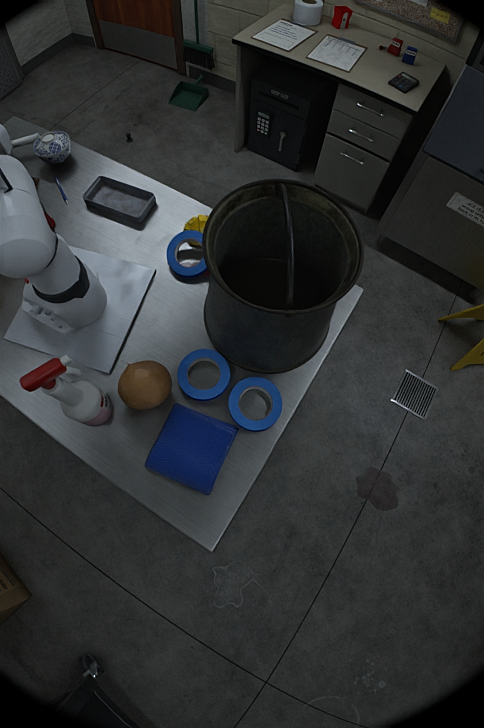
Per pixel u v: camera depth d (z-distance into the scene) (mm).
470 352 1671
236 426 802
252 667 1340
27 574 1430
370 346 1855
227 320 716
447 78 1691
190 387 812
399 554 1510
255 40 1596
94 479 1587
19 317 869
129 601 1417
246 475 767
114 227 983
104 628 1372
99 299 859
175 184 2198
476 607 1424
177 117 2427
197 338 874
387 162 1760
